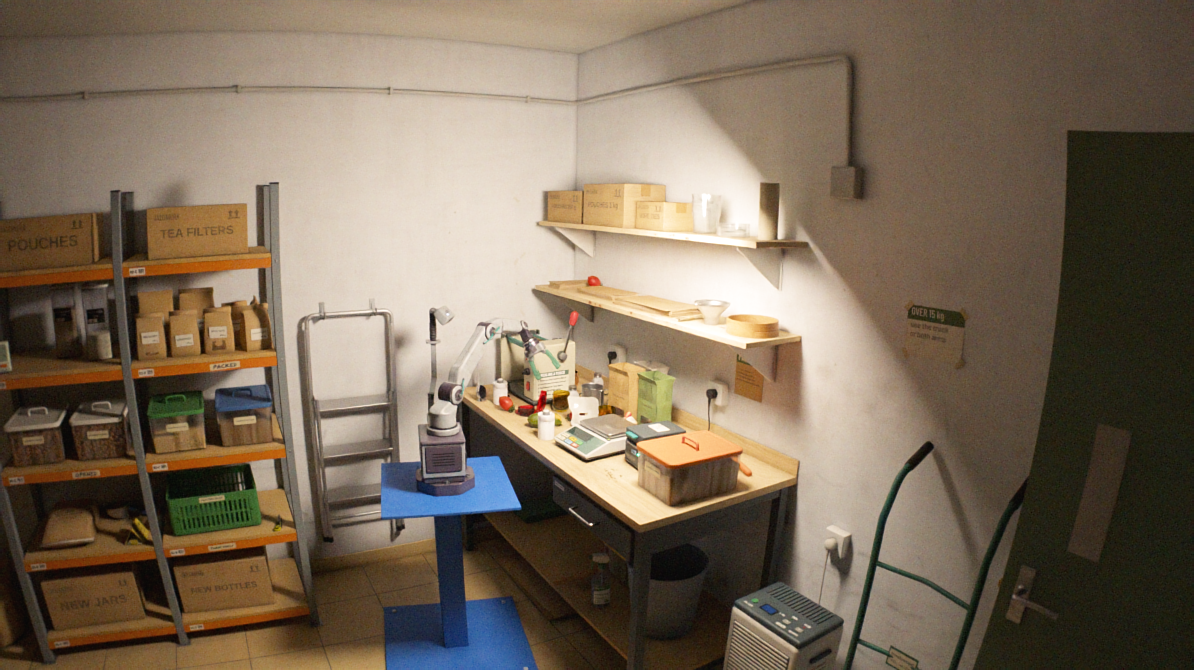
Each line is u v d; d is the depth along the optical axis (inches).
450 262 126.40
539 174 132.56
